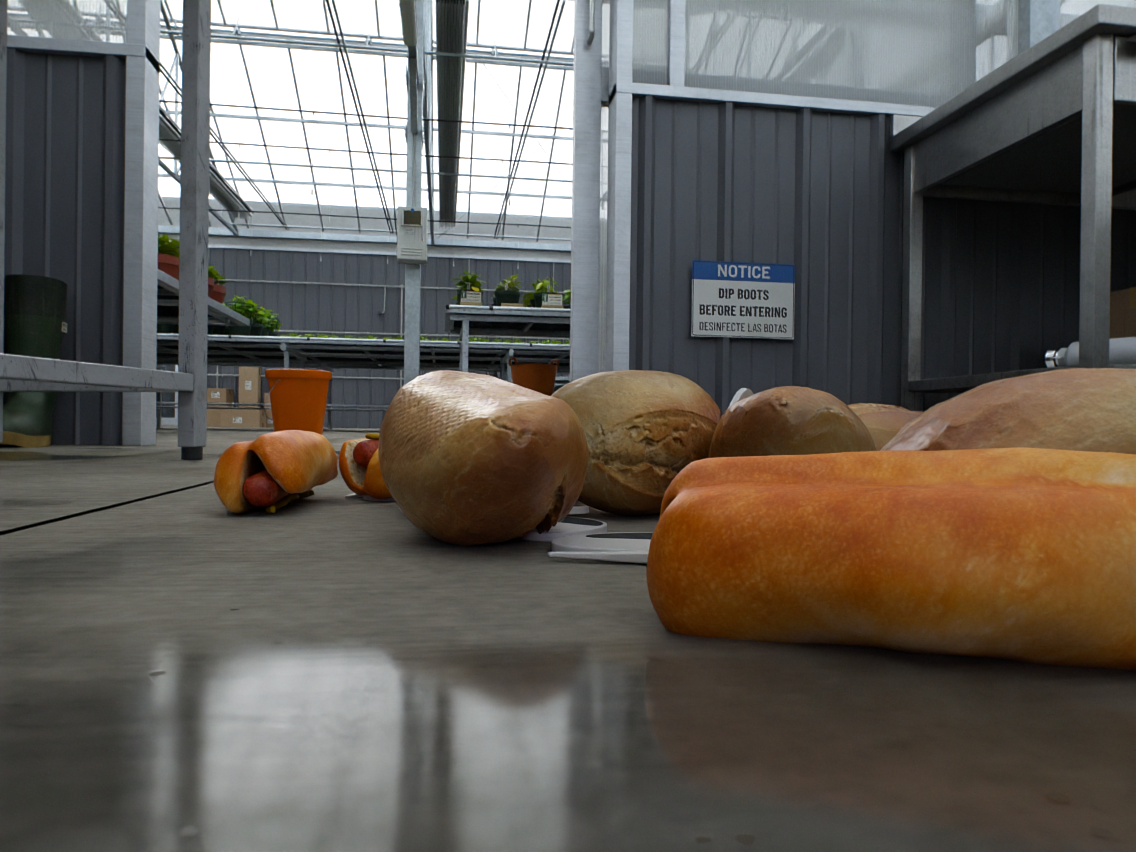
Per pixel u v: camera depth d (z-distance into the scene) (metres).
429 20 9.055
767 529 0.206
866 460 0.222
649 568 0.226
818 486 0.216
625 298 2.163
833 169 2.272
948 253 2.312
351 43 10.643
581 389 0.491
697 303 2.194
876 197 2.276
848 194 2.280
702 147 2.213
